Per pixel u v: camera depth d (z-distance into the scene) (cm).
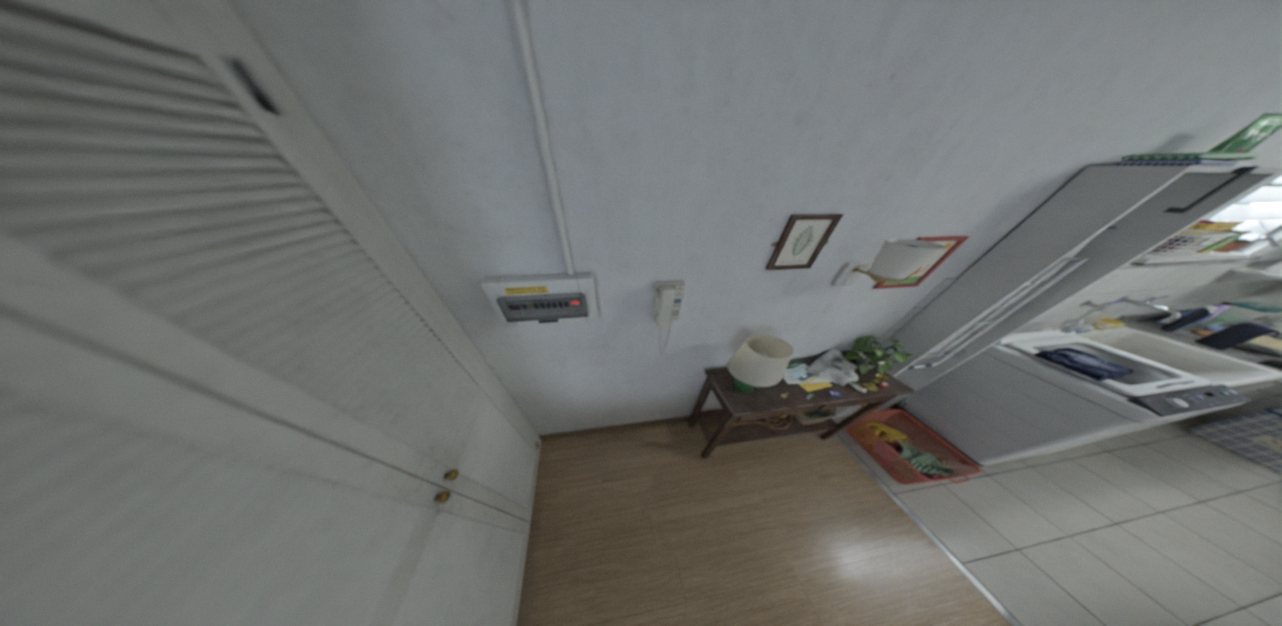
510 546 99.8
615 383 132.0
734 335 117.1
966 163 73.1
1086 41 56.4
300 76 43.3
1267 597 110.2
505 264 74.1
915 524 131.2
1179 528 131.4
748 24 46.8
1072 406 117.4
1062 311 148.3
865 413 140.8
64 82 23.5
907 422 169.0
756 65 51.1
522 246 71.0
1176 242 93.7
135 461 24.6
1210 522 133.9
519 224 66.5
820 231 81.8
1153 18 55.3
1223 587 112.7
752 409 110.2
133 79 26.9
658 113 54.2
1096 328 159.4
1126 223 93.0
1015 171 77.4
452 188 58.4
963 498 142.0
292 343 38.2
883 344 142.8
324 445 40.1
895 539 125.7
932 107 61.3
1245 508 139.8
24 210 21.1
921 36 51.7
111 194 25.4
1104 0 51.9
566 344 103.9
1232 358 136.1
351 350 46.8
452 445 71.8
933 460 152.9
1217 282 149.0
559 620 101.7
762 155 63.3
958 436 157.4
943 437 164.8
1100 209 78.0
